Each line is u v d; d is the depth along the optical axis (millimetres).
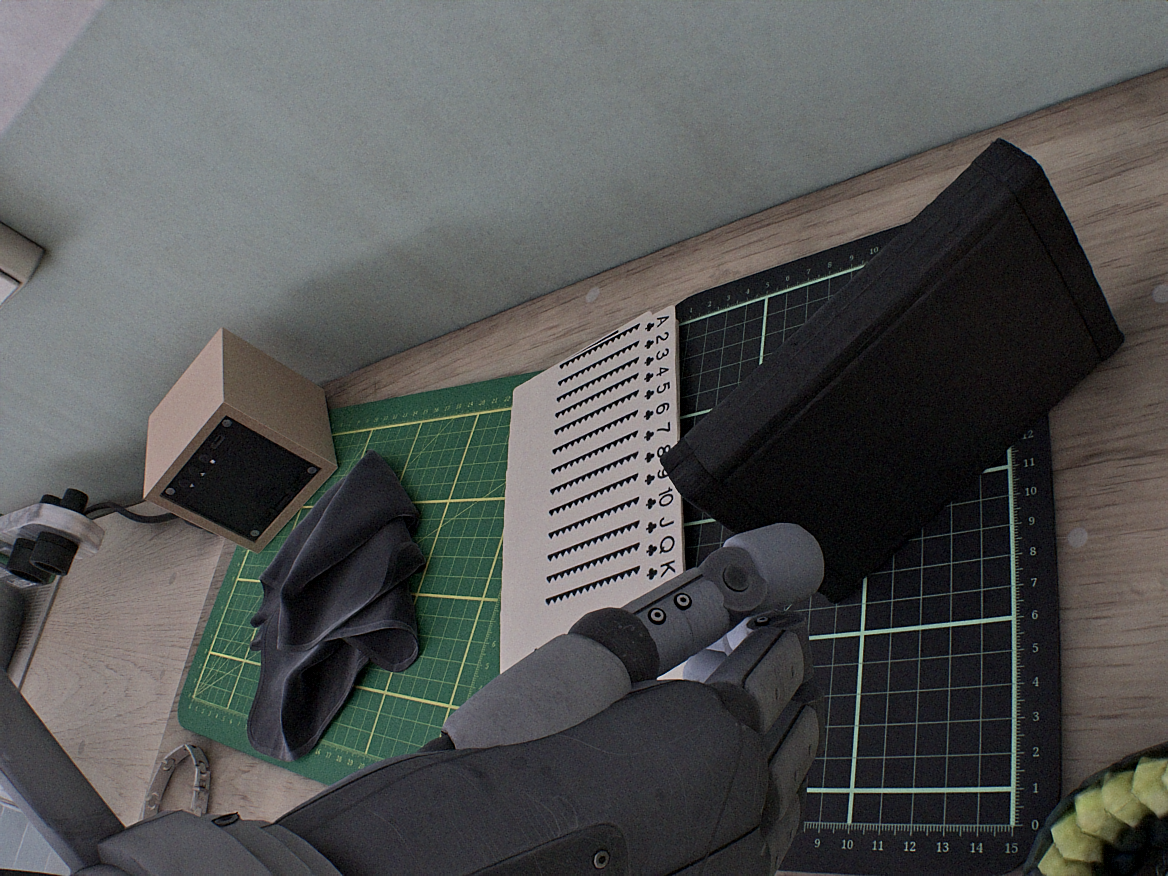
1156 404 271
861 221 389
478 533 452
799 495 269
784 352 253
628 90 388
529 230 479
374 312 568
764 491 263
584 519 397
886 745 275
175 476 536
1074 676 251
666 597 181
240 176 473
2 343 686
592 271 501
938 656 277
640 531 373
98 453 856
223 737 519
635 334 434
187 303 592
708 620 182
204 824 117
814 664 304
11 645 915
